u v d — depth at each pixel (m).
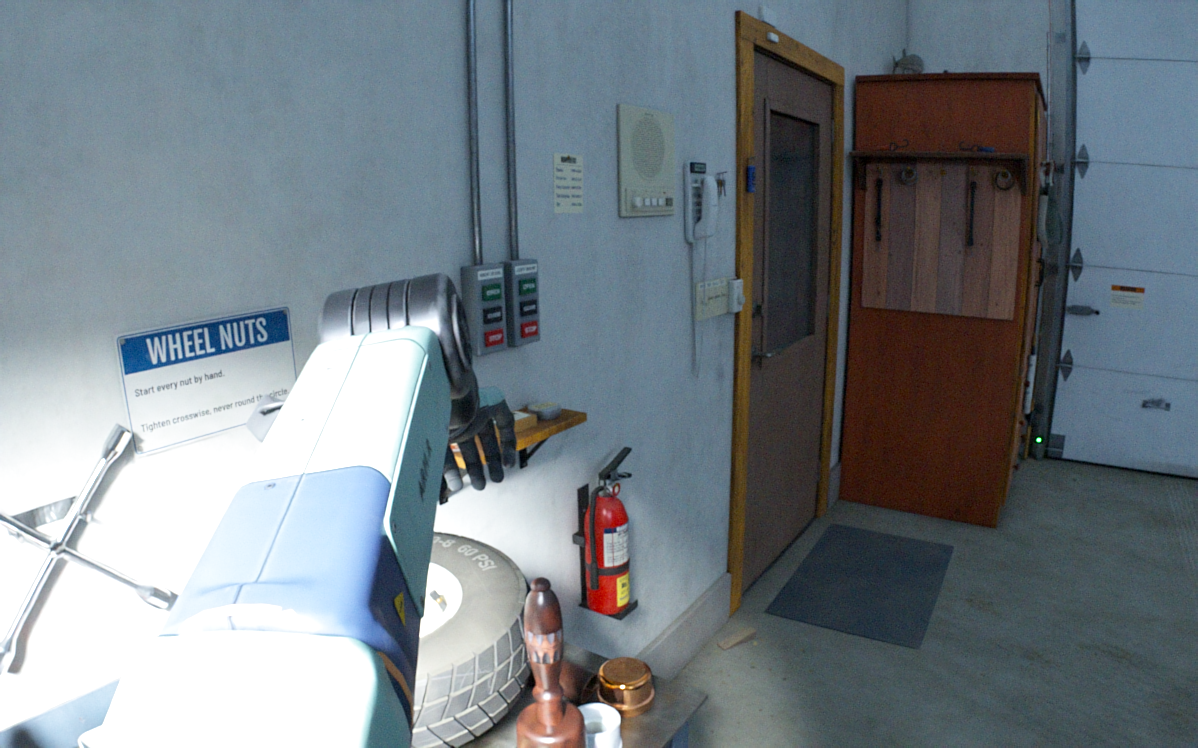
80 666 0.812
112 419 0.841
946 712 2.048
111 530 0.849
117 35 0.765
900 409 3.440
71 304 0.778
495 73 1.351
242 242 0.975
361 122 1.116
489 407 0.530
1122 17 3.364
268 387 1.038
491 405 0.532
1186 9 3.151
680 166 1.985
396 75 1.158
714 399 2.346
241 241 0.973
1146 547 2.949
